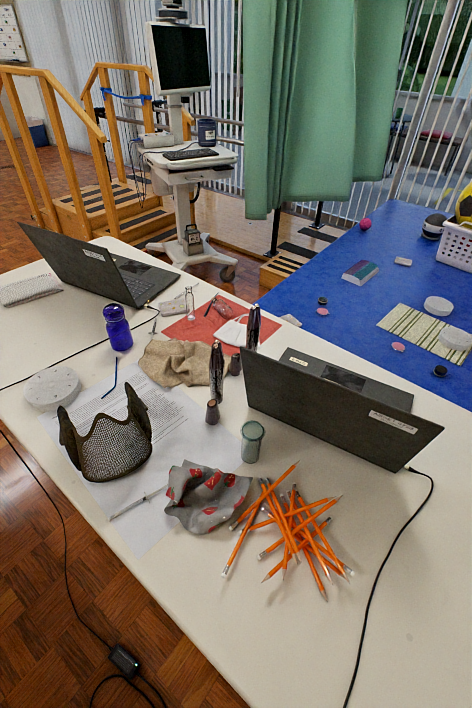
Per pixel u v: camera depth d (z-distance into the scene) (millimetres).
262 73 1630
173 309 1112
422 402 856
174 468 635
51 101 2124
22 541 1249
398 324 1527
